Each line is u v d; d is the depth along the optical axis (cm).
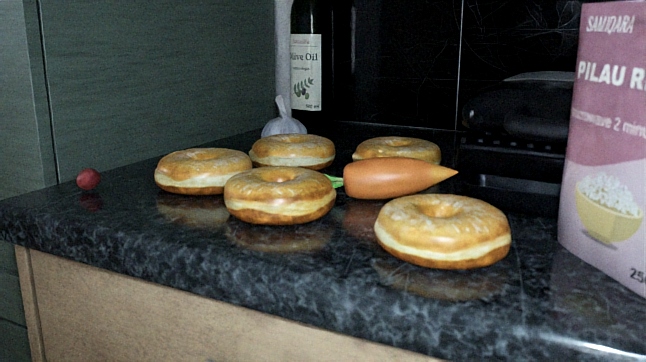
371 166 55.4
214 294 44.1
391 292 37.5
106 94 72.0
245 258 42.8
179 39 82.5
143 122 78.2
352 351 41.8
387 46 95.7
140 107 77.4
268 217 48.4
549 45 84.2
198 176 56.9
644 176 36.0
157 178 58.6
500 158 56.9
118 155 75.0
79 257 50.8
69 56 66.4
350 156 75.9
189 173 56.9
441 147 81.6
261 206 48.4
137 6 74.7
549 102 53.6
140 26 75.6
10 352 77.7
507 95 55.8
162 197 57.8
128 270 48.1
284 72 107.1
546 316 34.2
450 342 35.7
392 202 45.2
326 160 67.5
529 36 85.1
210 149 63.8
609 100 38.9
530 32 85.0
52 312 58.1
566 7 81.9
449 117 93.6
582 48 42.8
